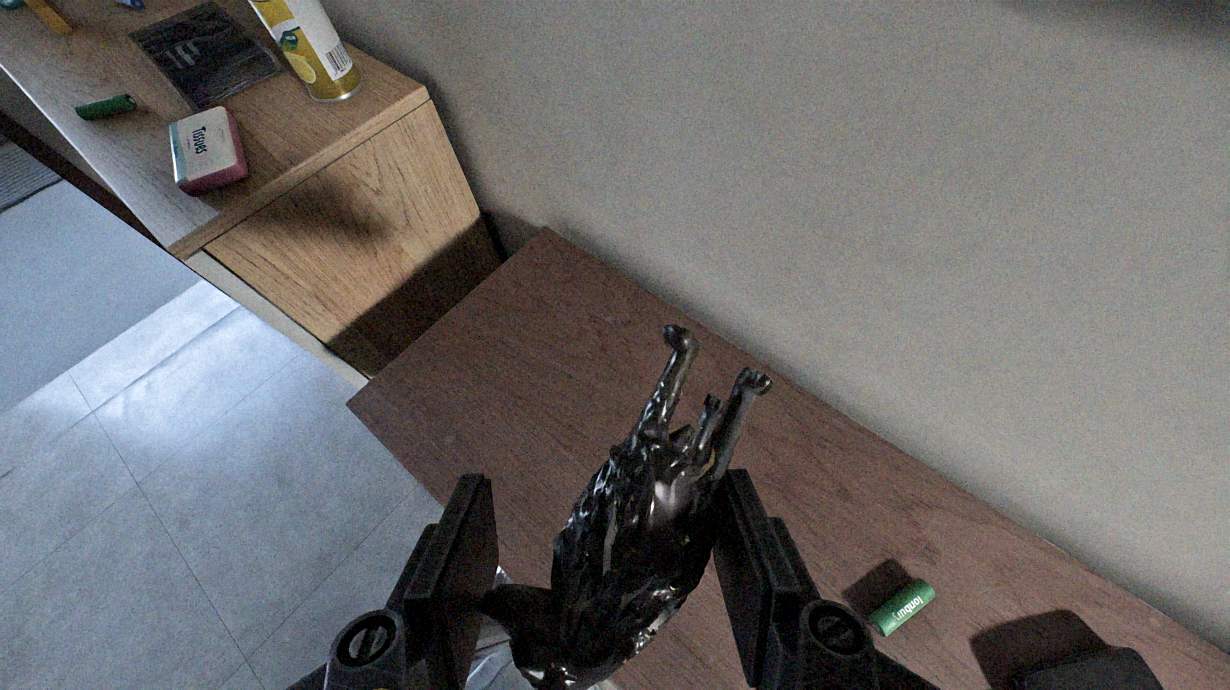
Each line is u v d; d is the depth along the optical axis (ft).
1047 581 1.120
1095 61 0.560
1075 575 1.123
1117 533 1.067
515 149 1.638
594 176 1.434
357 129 1.530
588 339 1.527
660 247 1.473
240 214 1.393
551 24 1.102
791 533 1.203
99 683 3.318
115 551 3.768
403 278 2.023
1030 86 0.616
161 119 1.610
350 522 3.784
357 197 1.656
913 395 1.188
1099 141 0.609
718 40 0.856
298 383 4.456
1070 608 1.091
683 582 0.363
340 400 4.342
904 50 0.679
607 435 1.360
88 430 4.325
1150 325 0.722
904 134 0.760
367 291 1.910
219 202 1.380
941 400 1.135
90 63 1.827
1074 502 1.086
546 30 1.127
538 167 1.621
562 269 1.680
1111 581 1.115
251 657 3.349
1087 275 0.730
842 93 0.779
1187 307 0.674
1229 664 1.024
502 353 1.518
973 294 0.881
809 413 1.361
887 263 0.958
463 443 1.372
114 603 3.575
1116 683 0.960
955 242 0.832
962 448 1.209
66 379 4.618
